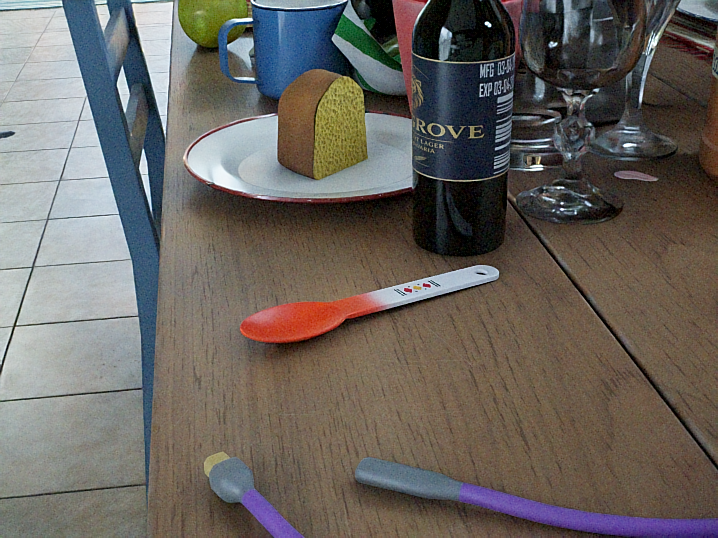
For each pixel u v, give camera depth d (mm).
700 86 887
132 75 1497
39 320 2179
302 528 367
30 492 1643
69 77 4026
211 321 511
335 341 490
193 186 684
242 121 761
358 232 609
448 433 420
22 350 2063
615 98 778
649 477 390
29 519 1582
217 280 553
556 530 364
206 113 836
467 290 537
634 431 418
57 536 1545
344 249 587
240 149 726
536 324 502
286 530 353
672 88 883
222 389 453
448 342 488
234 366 471
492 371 463
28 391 1921
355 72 874
